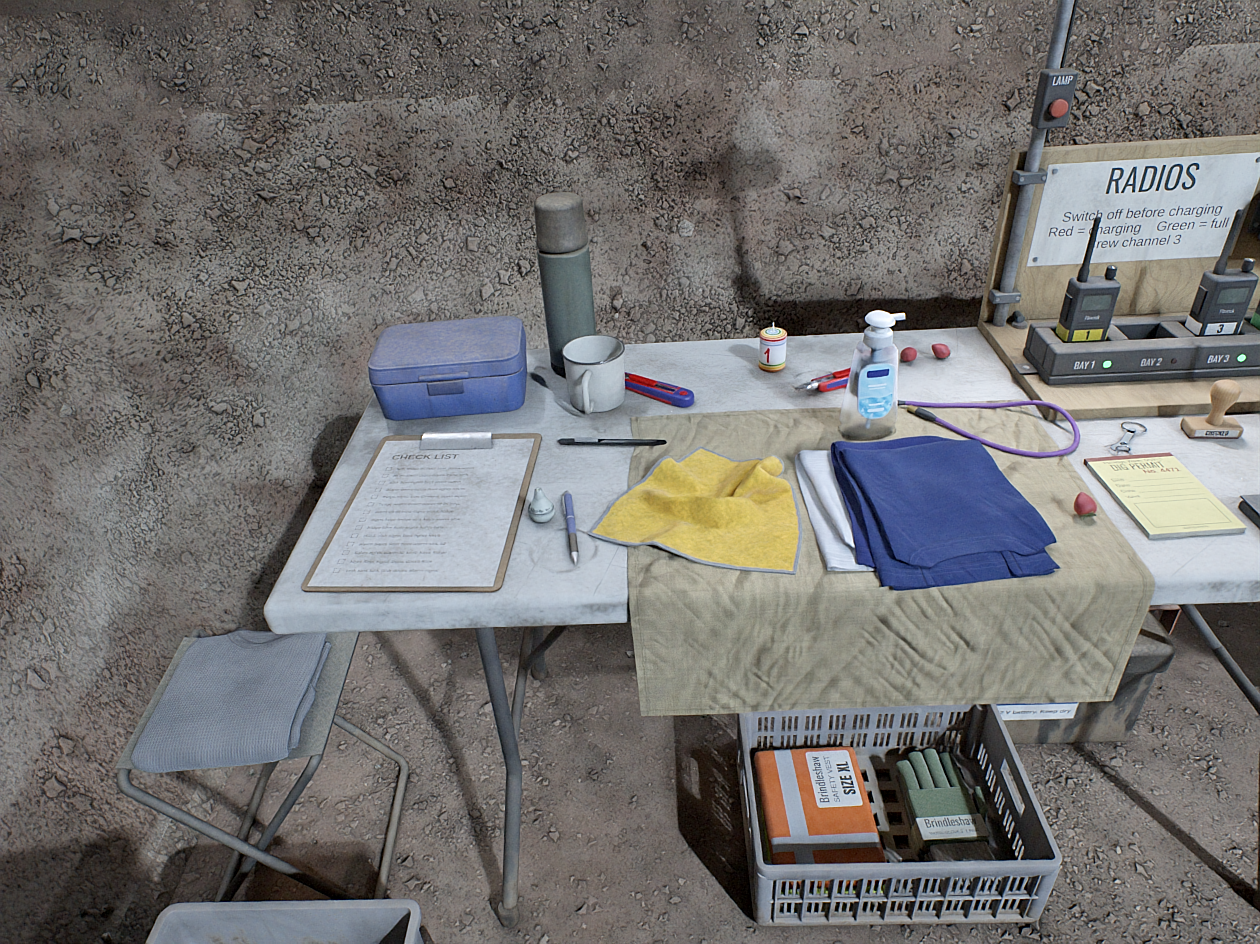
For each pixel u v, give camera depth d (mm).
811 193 1813
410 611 922
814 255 1868
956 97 1734
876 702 982
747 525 985
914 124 1760
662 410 1216
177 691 1245
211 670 1287
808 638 925
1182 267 1284
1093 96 1744
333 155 1830
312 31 1712
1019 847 1423
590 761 1614
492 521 1020
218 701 1223
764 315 1875
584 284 1241
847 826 1391
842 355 1318
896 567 900
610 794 1553
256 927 1171
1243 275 1113
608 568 944
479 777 1600
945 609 897
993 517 939
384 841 1504
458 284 1938
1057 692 966
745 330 1888
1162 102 1759
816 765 1489
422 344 1226
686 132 1758
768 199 1819
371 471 1125
